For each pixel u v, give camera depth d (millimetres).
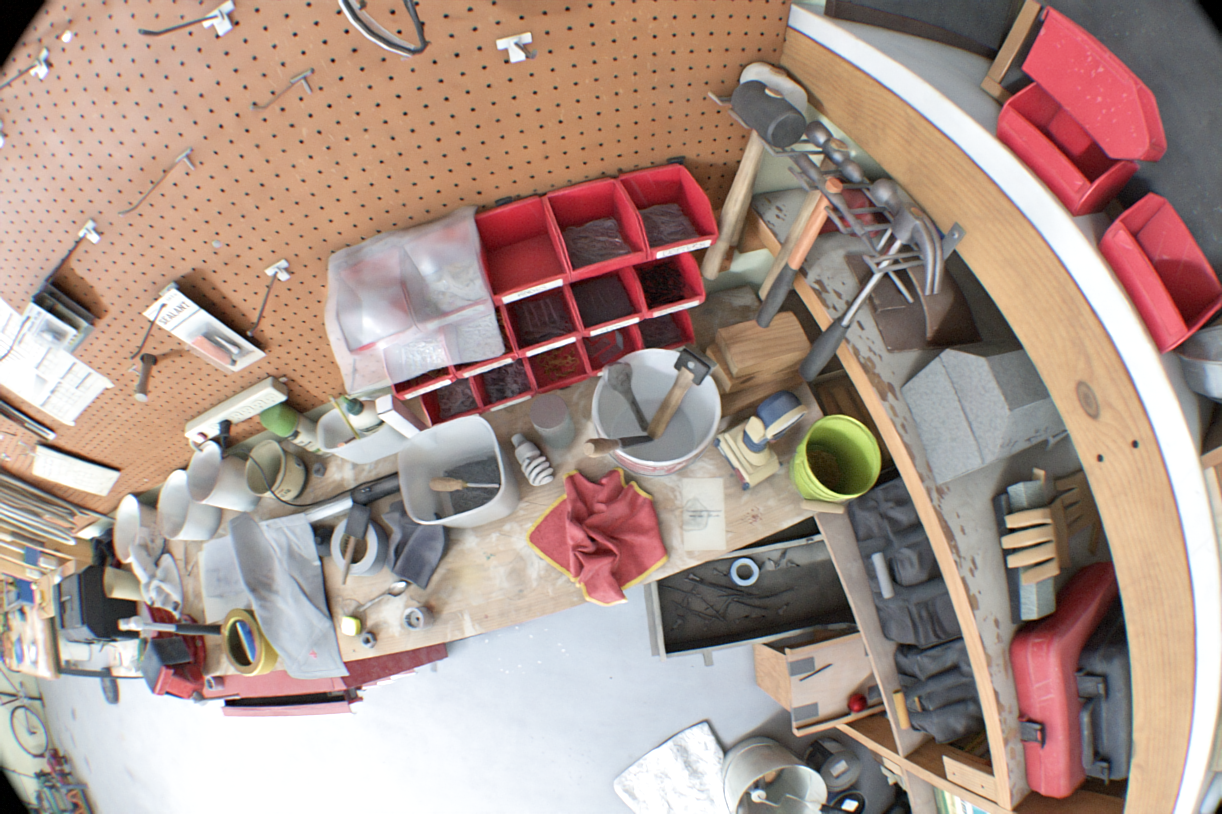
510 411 875
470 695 1362
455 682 1380
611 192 574
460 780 1215
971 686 547
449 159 450
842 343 591
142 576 621
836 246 658
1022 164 217
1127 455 187
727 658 1402
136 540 623
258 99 259
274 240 426
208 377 555
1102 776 162
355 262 518
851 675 955
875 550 741
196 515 691
